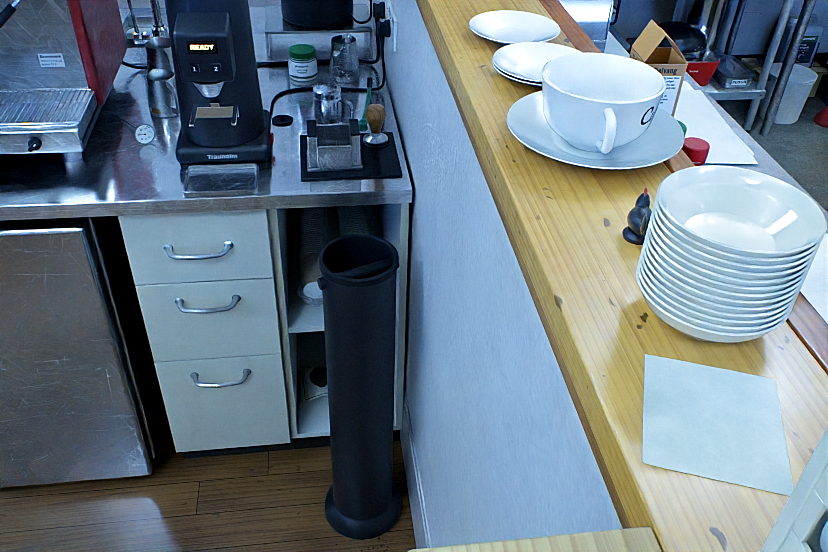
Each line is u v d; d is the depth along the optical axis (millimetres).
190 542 1982
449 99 1195
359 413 1741
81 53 1673
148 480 2129
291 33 2145
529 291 730
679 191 570
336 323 1593
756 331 539
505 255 890
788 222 549
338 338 1616
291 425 2099
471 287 1103
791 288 520
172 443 2232
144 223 1627
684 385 536
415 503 1949
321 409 2196
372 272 1592
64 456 1999
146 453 2041
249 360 1906
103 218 1748
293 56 2008
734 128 1949
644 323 588
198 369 1902
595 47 1031
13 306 1689
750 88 3715
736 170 576
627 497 484
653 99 734
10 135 1569
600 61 818
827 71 4196
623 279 631
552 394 735
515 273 849
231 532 2008
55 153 1703
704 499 462
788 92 3888
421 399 1766
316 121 1831
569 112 745
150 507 2061
